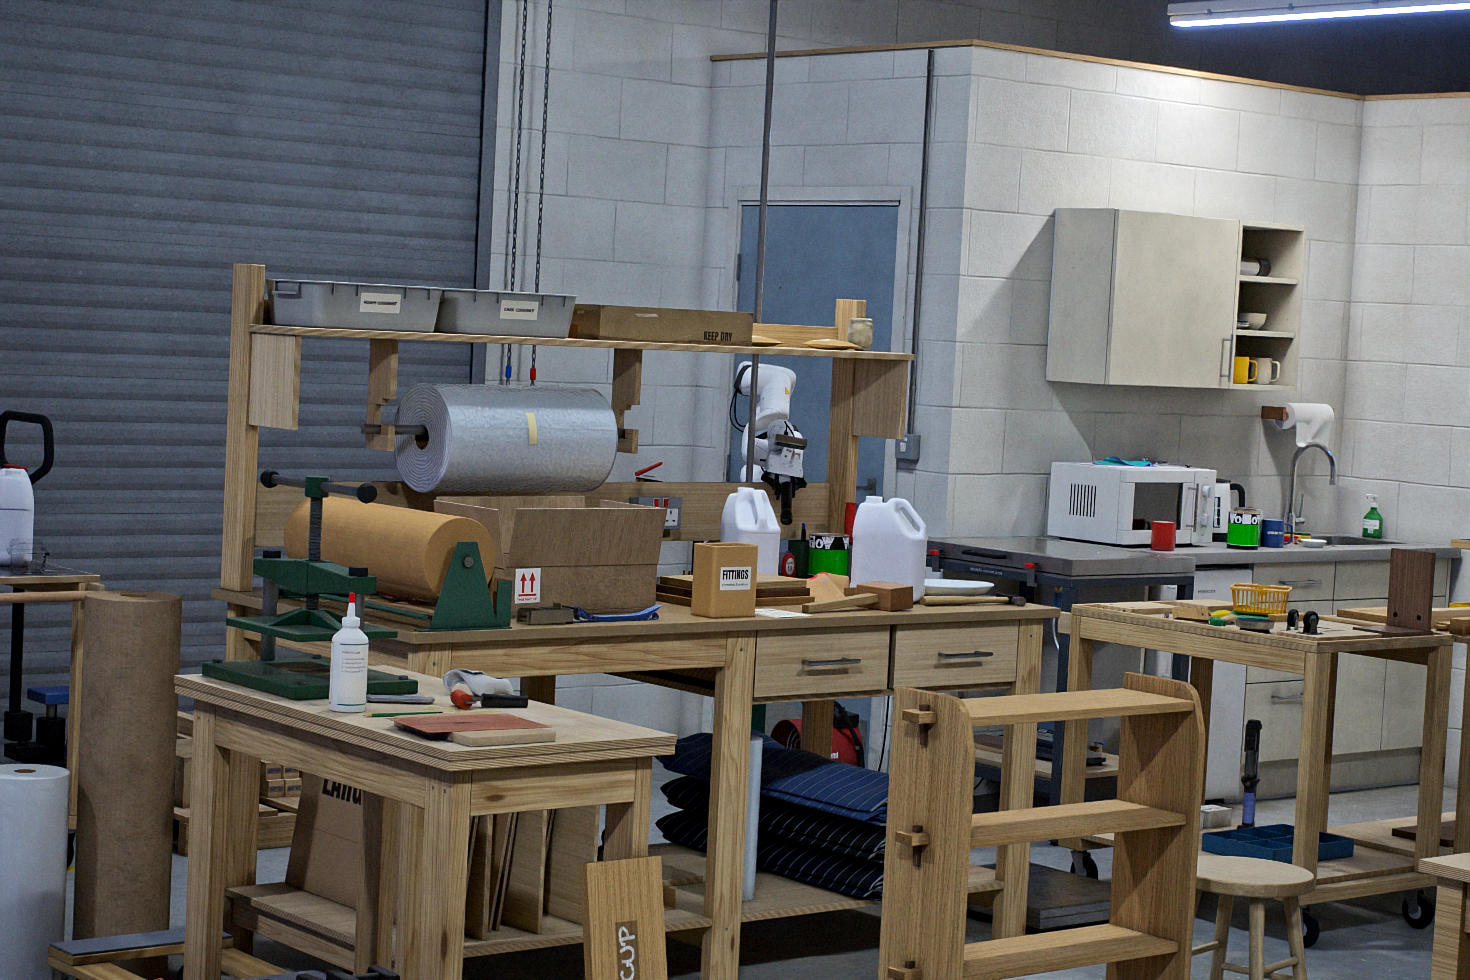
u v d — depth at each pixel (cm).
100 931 638.1
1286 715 983.8
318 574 545.7
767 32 1060.7
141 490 903.7
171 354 907.4
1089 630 803.5
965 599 719.7
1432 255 1046.4
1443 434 1042.6
